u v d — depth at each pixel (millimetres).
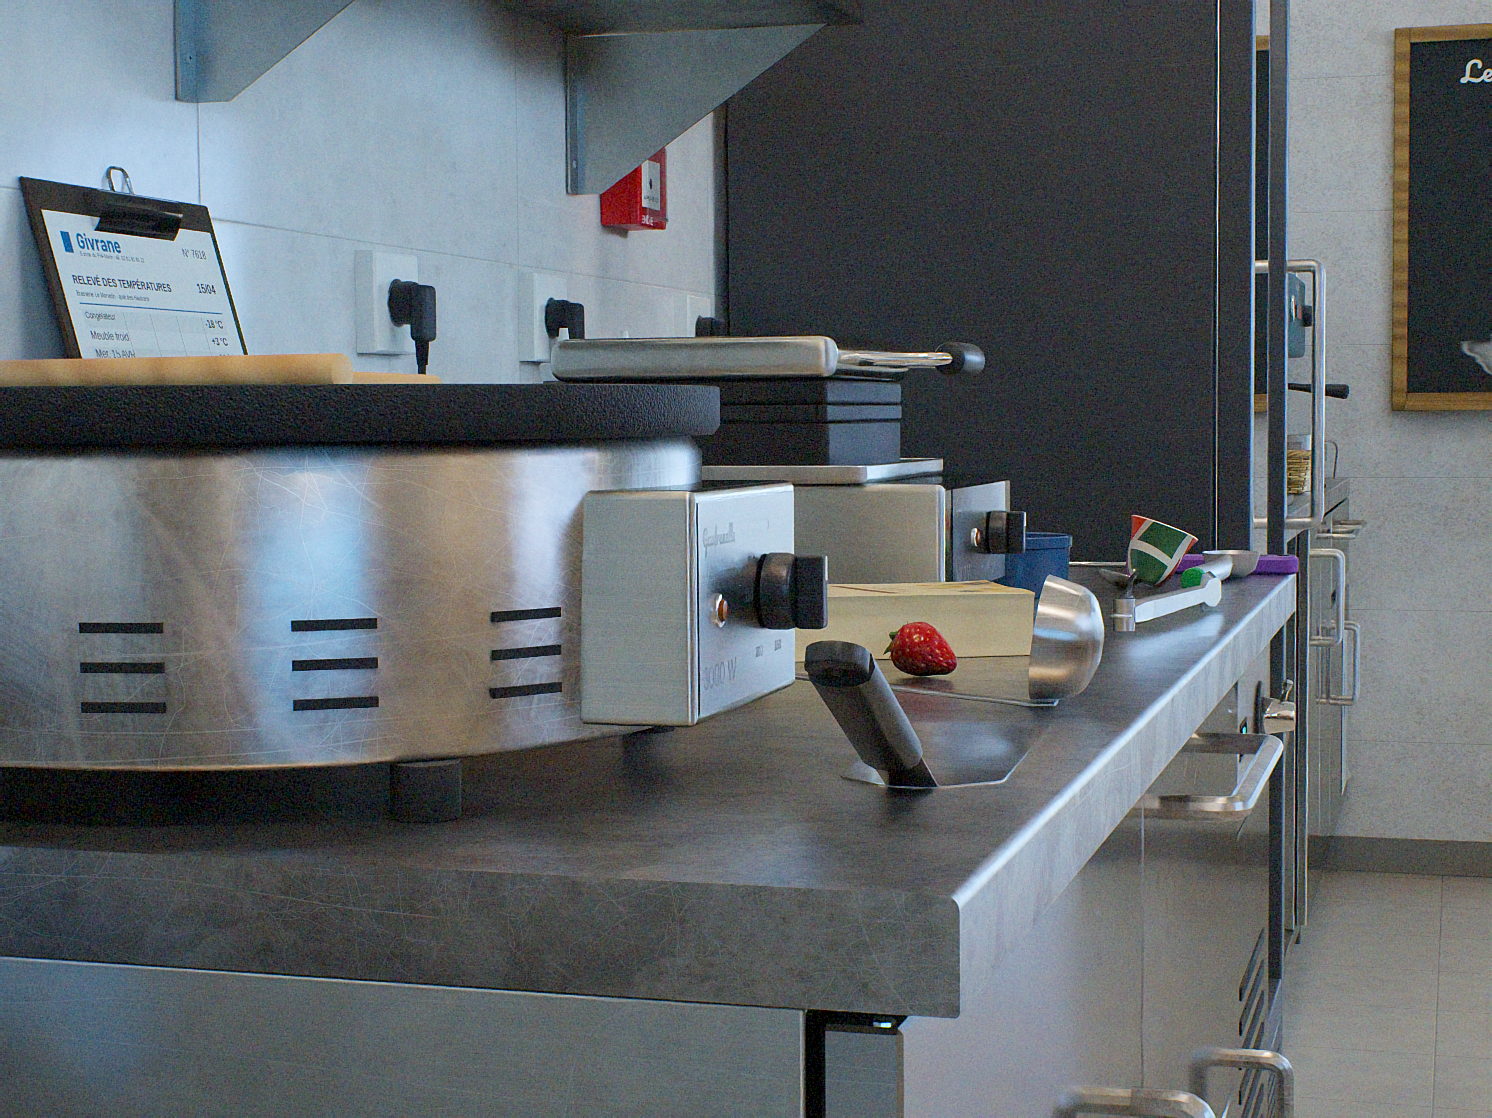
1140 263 2712
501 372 2237
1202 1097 1686
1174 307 2704
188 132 1684
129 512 879
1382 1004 4187
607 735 969
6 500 890
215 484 878
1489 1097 3617
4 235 1473
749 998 780
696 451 1045
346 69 1921
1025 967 989
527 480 924
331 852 842
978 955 788
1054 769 1024
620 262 2549
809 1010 781
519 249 2276
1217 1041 1787
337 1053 825
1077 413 2744
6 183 1475
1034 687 1220
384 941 817
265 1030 833
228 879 834
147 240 1608
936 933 760
